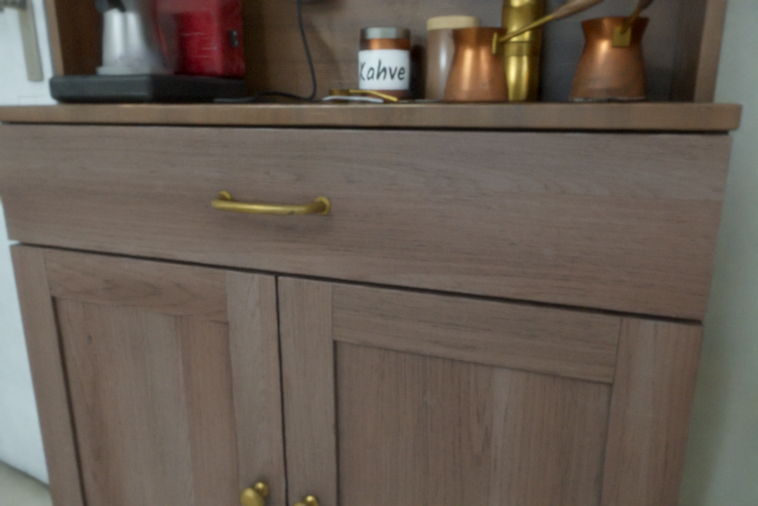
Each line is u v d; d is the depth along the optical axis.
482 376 0.624
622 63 0.698
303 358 0.694
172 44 0.924
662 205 0.512
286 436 0.733
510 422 0.624
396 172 0.595
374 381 0.675
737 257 0.853
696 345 0.530
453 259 0.595
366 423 0.693
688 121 0.489
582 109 0.517
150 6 0.832
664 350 0.541
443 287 0.607
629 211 0.523
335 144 0.613
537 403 0.608
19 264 0.839
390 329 0.642
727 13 0.787
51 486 0.938
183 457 0.822
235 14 0.925
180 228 0.715
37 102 1.038
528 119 0.535
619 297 0.544
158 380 0.803
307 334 0.684
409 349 0.639
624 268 0.537
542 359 0.586
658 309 0.534
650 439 0.566
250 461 0.766
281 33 1.020
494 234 0.574
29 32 0.994
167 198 0.712
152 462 0.848
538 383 0.602
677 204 0.508
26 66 1.019
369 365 0.672
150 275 0.752
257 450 0.757
